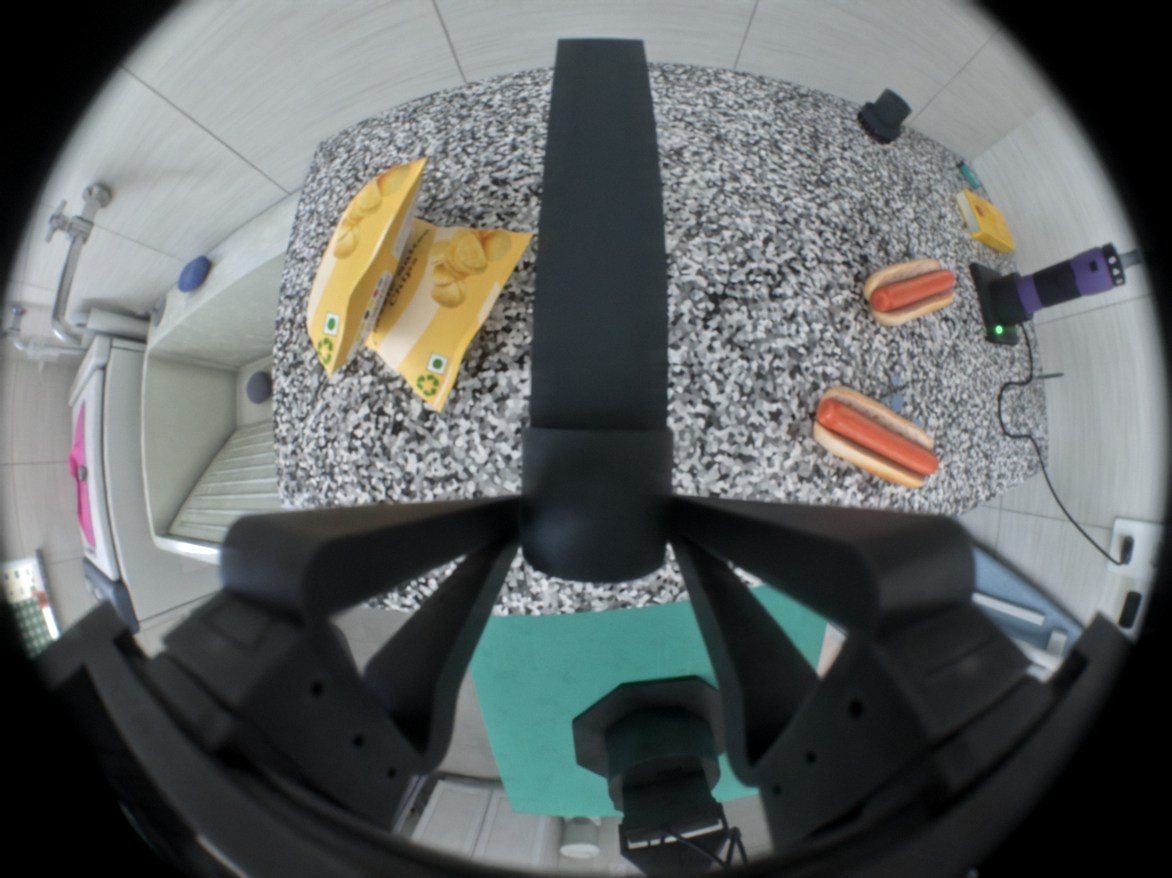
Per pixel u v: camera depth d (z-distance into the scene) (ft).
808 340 0.687
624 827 0.592
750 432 0.696
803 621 0.997
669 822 0.573
